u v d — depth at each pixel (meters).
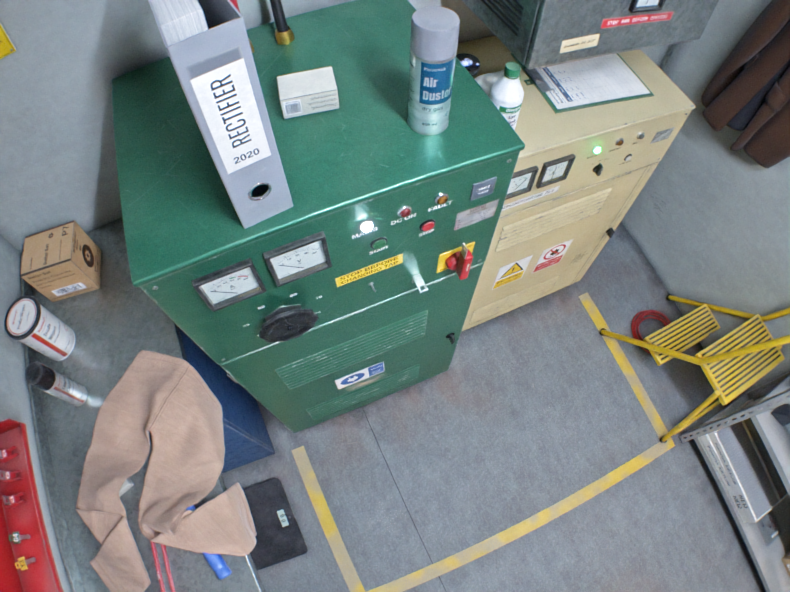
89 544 0.838
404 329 1.252
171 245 0.670
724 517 1.664
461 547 1.647
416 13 0.602
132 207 0.699
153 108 0.795
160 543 0.830
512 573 1.602
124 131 0.771
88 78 0.829
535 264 1.634
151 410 0.943
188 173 0.727
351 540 1.651
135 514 0.877
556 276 1.848
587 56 0.874
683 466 1.767
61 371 1.004
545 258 1.625
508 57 1.163
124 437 0.939
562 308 2.070
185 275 0.687
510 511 1.705
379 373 1.519
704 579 1.555
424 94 0.689
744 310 1.686
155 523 0.828
